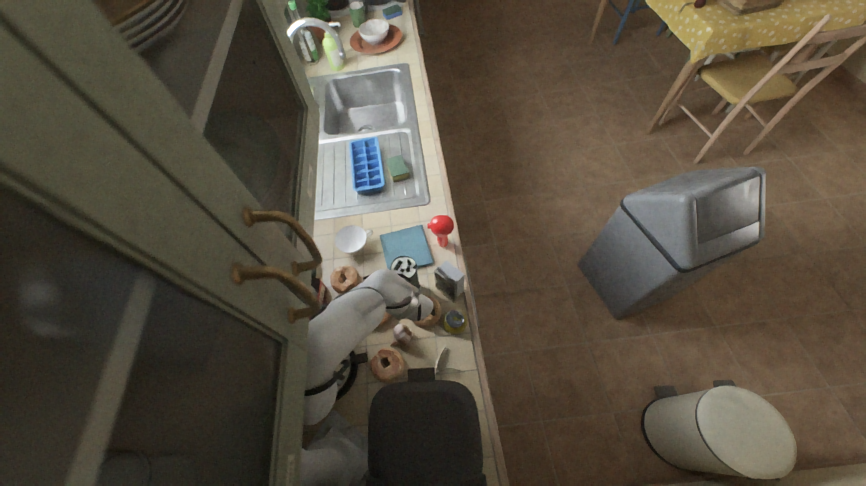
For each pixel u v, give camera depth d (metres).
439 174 1.261
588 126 2.535
